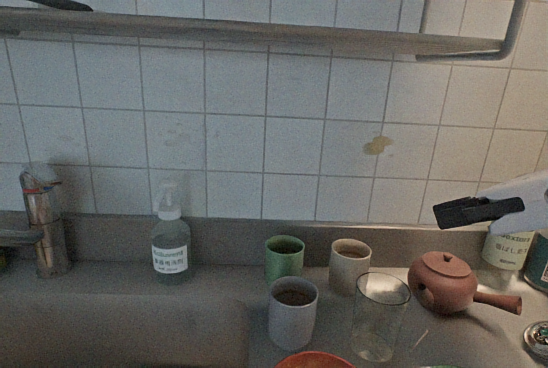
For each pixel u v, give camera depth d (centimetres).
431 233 62.7
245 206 61.2
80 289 53.9
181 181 59.0
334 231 61.6
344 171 59.7
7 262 59.6
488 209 32.7
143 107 54.4
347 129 57.1
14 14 29.7
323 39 34.3
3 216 57.8
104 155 56.8
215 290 55.8
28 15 29.7
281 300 47.7
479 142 58.9
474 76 54.9
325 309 53.0
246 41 46.2
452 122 57.5
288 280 46.9
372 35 31.5
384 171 60.0
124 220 59.1
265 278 56.1
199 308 55.2
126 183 58.7
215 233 60.7
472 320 52.3
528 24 52.5
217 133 56.4
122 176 58.2
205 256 62.3
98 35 50.4
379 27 51.8
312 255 63.2
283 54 52.5
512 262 57.1
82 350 57.2
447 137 58.3
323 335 47.7
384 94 55.3
